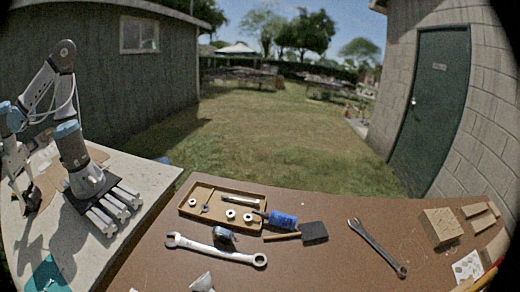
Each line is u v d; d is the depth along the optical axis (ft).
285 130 9.388
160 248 0.918
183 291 0.677
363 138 8.803
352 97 26.219
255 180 5.300
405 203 1.293
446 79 2.443
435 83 3.028
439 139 2.999
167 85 9.549
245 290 0.737
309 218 1.269
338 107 16.331
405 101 4.922
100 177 1.148
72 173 0.860
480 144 1.217
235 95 17.944
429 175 3.315
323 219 1.251
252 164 6.176
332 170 5.802
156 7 5.528
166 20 7.517
